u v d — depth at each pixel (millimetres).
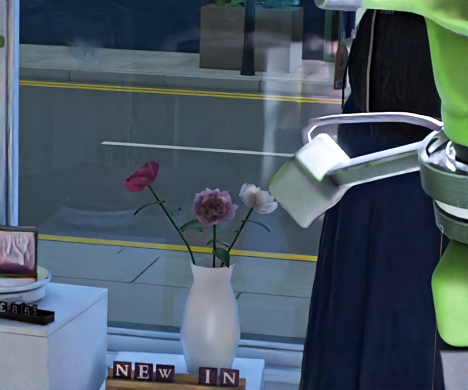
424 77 2463
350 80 2552
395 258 2687
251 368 3173
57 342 2955
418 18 2477
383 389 2723
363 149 2704
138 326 3817
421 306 2672
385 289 2702
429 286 2658
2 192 3504
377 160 516
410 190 2662
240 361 3220
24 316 2941
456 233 481
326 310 2821
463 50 467
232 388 2942
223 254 2999
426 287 2662
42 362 2908
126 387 2969
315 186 526
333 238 2802
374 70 2504
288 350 3449
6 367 2932
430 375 2665
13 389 2936
